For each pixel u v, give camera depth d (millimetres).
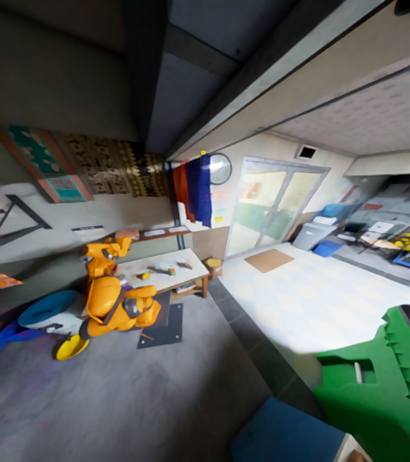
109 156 708
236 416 784
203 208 622
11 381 914
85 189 750
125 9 270
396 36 141
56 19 440
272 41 159
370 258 2491
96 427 745
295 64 165
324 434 443
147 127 462
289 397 856
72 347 1103
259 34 159
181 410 803
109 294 454
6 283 605
